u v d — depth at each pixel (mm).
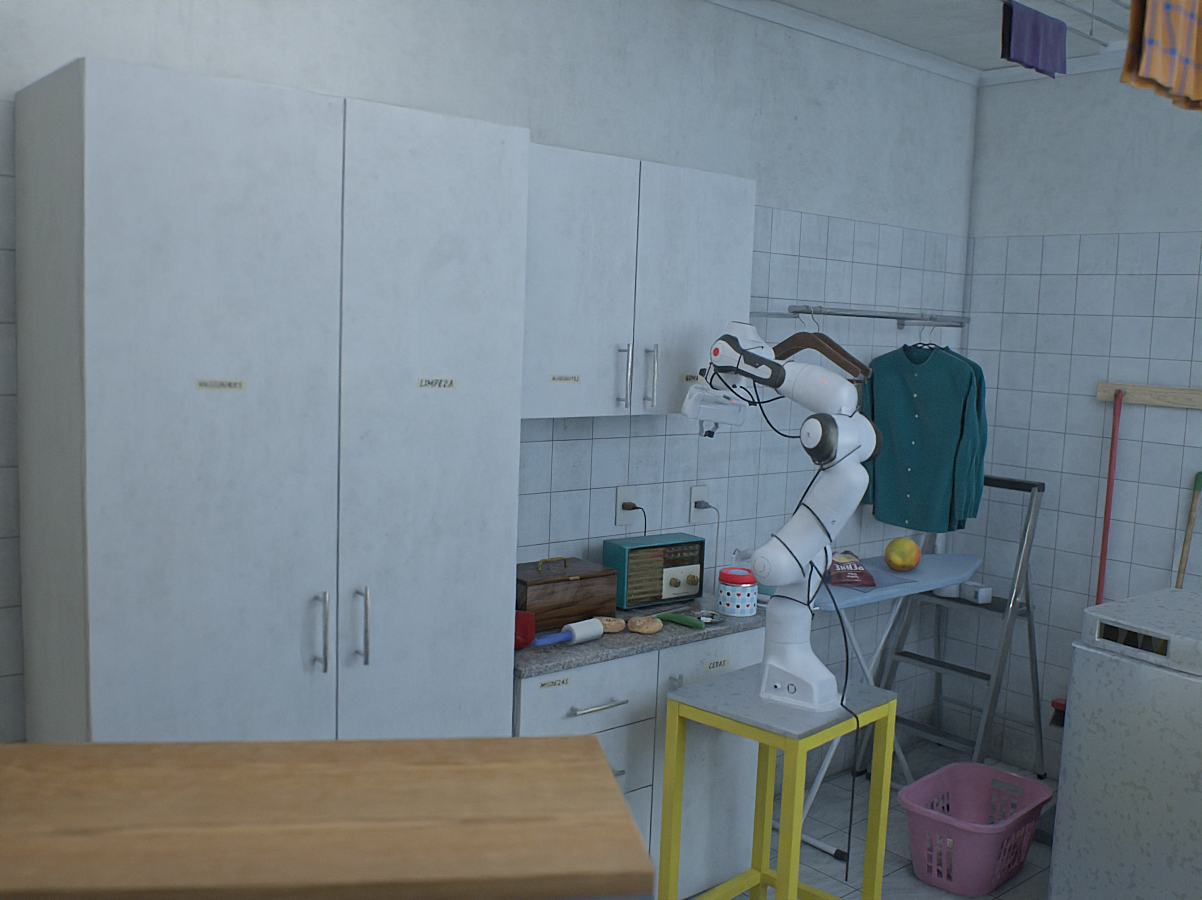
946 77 4356
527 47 3075
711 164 3579
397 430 2395
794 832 2551
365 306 2314
